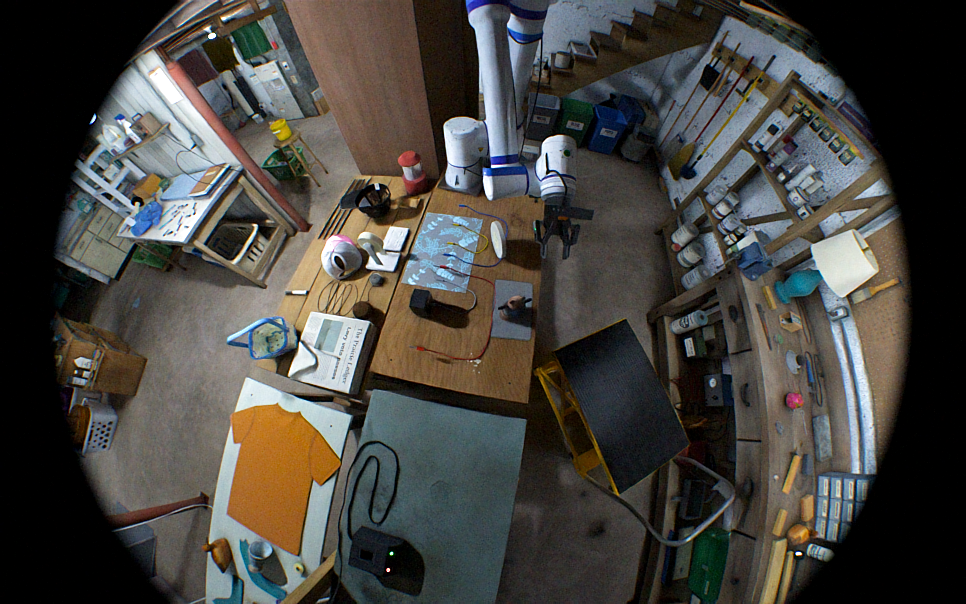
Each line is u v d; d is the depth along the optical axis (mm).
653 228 2158
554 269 1939
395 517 602
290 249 2025
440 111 1055
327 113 3151
